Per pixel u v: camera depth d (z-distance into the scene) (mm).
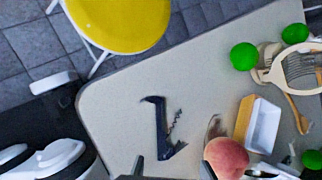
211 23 1367
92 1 530
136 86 290
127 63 1064
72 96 735
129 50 597
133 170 169
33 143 712
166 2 652
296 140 533
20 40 822
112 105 273
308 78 557
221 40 377
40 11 855
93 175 366
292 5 503
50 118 737
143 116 298
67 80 746
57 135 751
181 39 1241
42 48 863
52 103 706
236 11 1493
